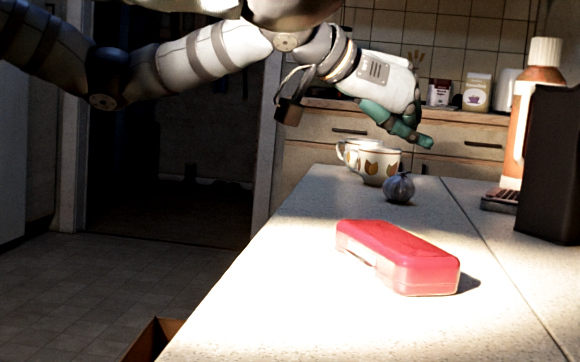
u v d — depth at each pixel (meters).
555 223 0.813
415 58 3.114
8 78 2.853
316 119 2.647
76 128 3.385
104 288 2.680
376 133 2.624
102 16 9.658
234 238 3.694
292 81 3.214
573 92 0.791
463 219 0.920
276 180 3.300
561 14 3.005
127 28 5.231
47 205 3.377
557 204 0.811
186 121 5.296
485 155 2.581
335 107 2.608
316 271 0.602
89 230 3.576
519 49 3.046
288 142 2.676
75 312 2.397
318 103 2.614
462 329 0.487
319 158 2.670
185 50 0.761
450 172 2.609
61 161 3.423
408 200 1.007
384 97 0.767
